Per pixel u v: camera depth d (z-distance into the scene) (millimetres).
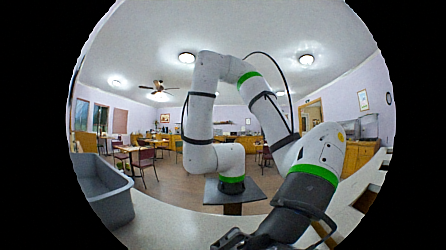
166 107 6290
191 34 1264
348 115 1774
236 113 6006
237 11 896
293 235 64
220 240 83
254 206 1322
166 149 5502
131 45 1042
